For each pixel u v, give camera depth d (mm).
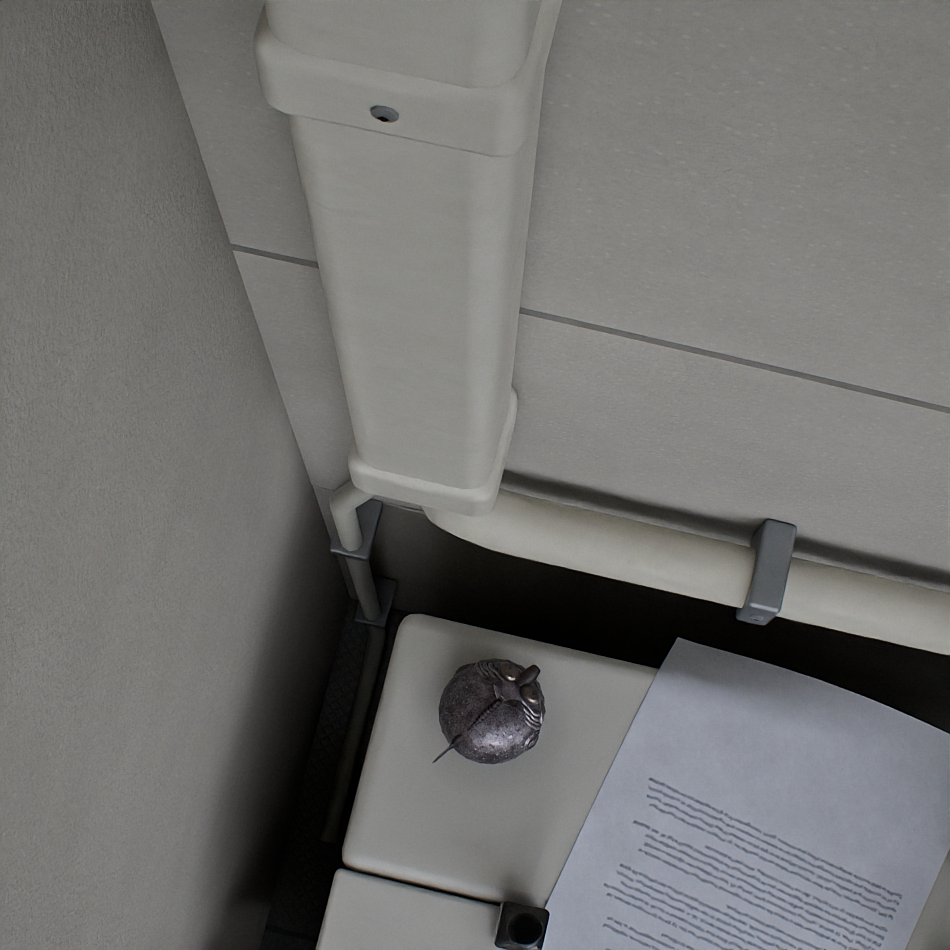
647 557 1002
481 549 1282
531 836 1048
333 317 639
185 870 1043
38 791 650
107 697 732
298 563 1234
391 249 551
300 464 1131
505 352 691
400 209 517
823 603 996
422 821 1050
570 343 788
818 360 731
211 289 748
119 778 793
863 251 612
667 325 735
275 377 960
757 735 1062
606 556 1003
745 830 1049
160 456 728
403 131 455
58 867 709
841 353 716
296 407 1012
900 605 994
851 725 1065
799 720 1065
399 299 596
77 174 523
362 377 699
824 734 1063
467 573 1387
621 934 1033
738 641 1398
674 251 655
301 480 1153
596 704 1068
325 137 478
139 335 646
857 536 994
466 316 597
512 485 1071
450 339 626
